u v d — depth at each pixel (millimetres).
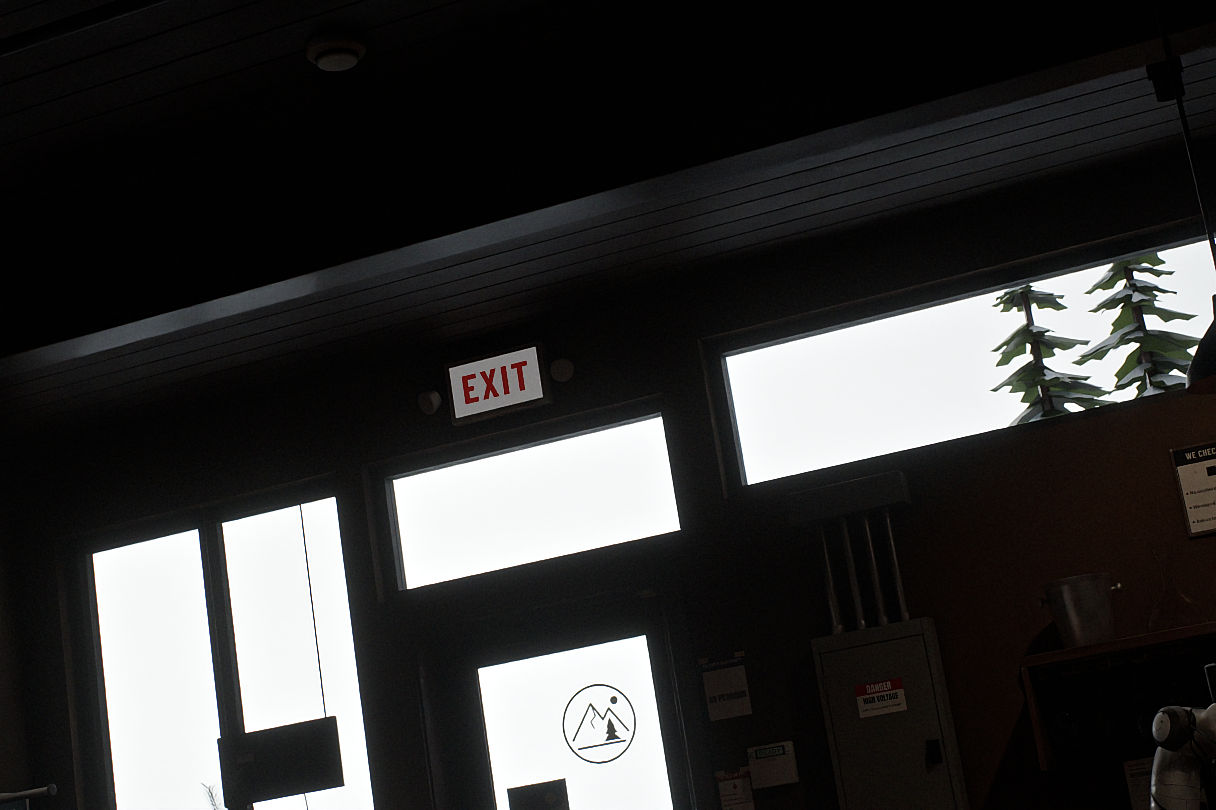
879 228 6643
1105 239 6504
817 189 6171
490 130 5196
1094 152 6230
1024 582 6399
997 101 4864
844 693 6437
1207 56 5586
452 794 7118
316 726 7230
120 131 4960
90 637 7706
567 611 7116
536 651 7132
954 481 6531
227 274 5405
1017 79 4744
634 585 6869
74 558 7750
